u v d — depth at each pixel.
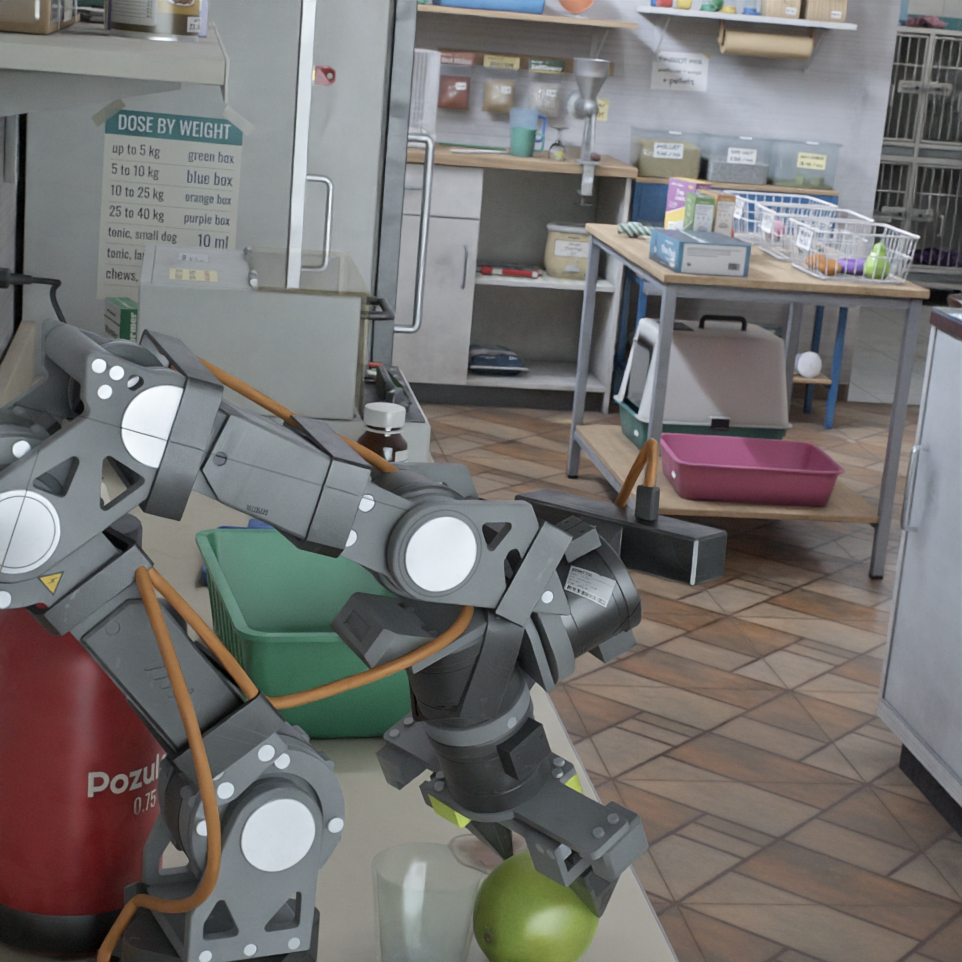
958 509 3.495
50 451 0.807
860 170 7.307
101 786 1.018
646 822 3.480
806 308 7.416
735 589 4.938
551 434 6.514
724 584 4.973
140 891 0.953
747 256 4.880
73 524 0.820
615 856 0.962
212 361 1.994
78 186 2.427
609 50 7.054
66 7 1.626
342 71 3.114
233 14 2.401
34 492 0.808
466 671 0.937
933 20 10.245
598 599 0.963
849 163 7.294
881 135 7.285
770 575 5.089
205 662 0.872
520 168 6.594
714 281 4.848
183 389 0.824
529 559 0.920
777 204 5.534
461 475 0.979
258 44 2.415
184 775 0.905
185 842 0.905
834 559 5.294
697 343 5.518
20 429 0.821
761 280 4.866
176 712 0.872
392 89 3.135
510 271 6.814
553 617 0.946
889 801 3.670
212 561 1.470
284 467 0.862
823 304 6.766
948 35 10.572
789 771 3.774
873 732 4.021
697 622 4.645
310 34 2.424
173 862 1.161
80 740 1.007
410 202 6.588
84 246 2.447
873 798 3.677
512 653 0.942
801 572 5.141
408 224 6.607
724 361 5.540
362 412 2.056
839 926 3.144
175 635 0.862
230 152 2.443
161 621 0.836
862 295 4.932
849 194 7.325
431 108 6.762
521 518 0.915
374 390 2.173
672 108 7.142
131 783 1.029
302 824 0.905
